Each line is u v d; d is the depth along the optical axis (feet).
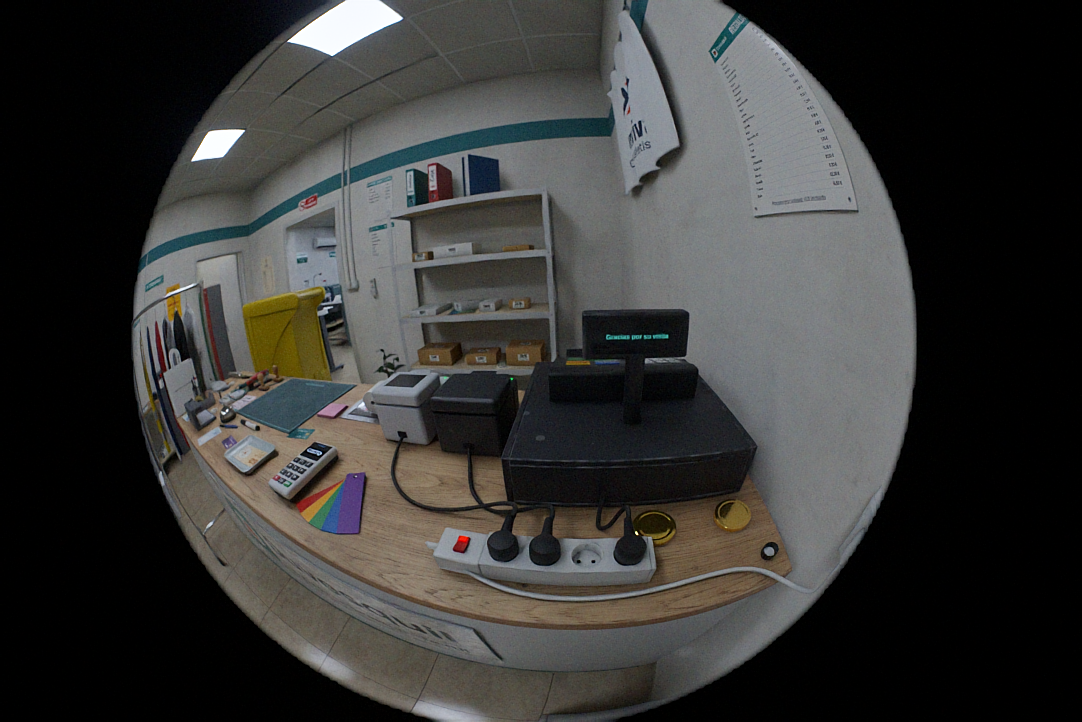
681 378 1.691
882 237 0.288
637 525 1.185
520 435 1.539
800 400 1.003
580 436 1.484
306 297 7.420
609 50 3.717
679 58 1.459
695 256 2.447
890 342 0.331
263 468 1.531
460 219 7.395
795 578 0.503
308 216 8.046
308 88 3.751
